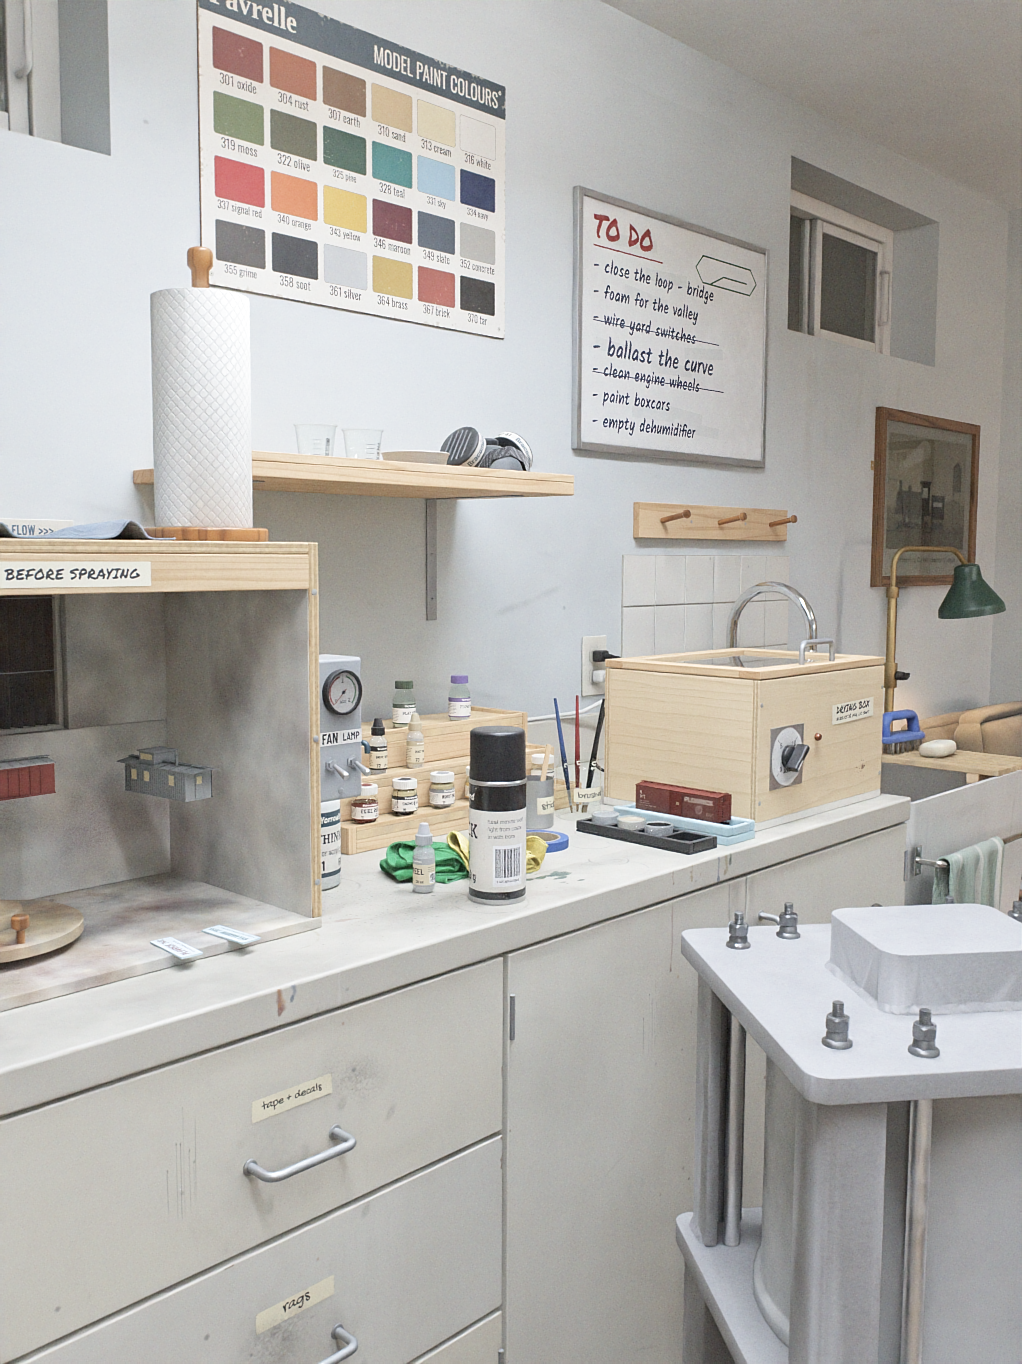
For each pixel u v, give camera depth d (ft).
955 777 8.487
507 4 6.856
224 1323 3.610
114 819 4.640
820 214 10.180
